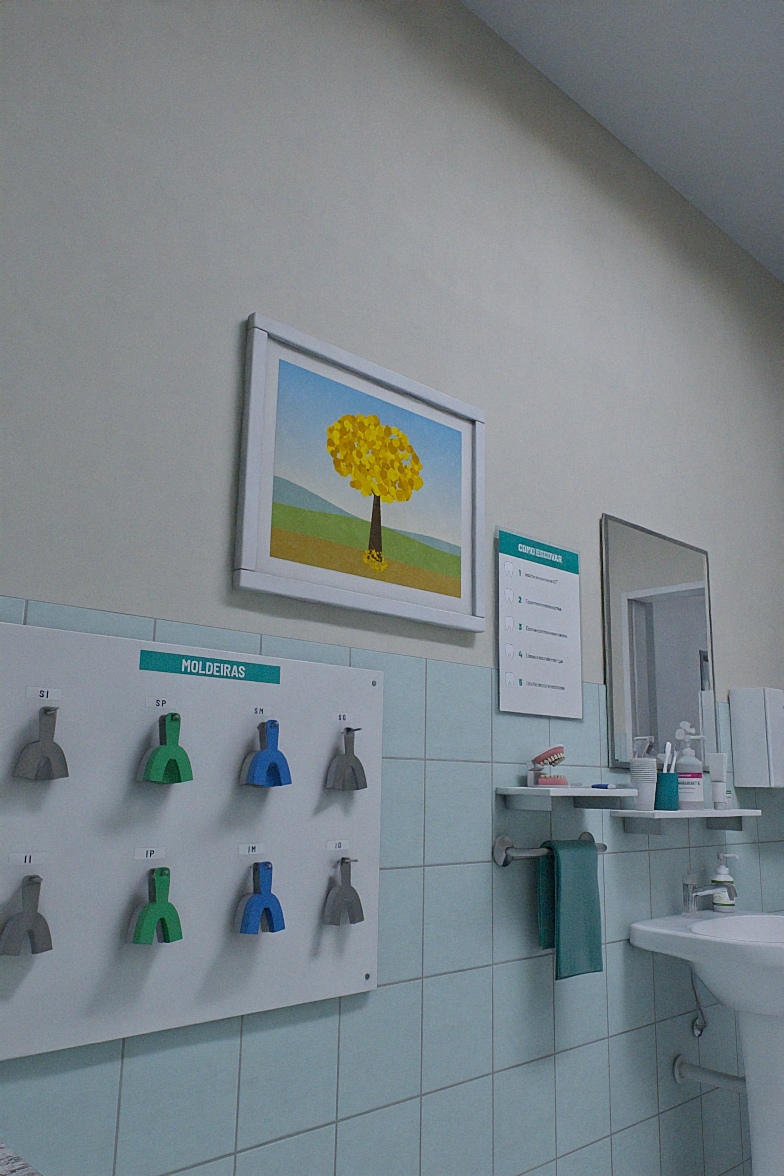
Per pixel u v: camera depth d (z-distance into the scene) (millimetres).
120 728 1314
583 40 2310
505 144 2252
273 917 1392
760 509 2989
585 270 2433
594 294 2448
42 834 1217
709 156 2727
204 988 1349
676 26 2261
